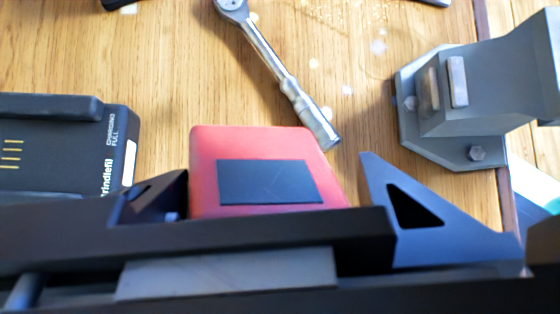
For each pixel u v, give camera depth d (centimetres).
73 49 48.3
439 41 47.7
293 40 48.0
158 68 47.6
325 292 6.1
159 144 45.7
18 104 39.0
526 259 7.5
